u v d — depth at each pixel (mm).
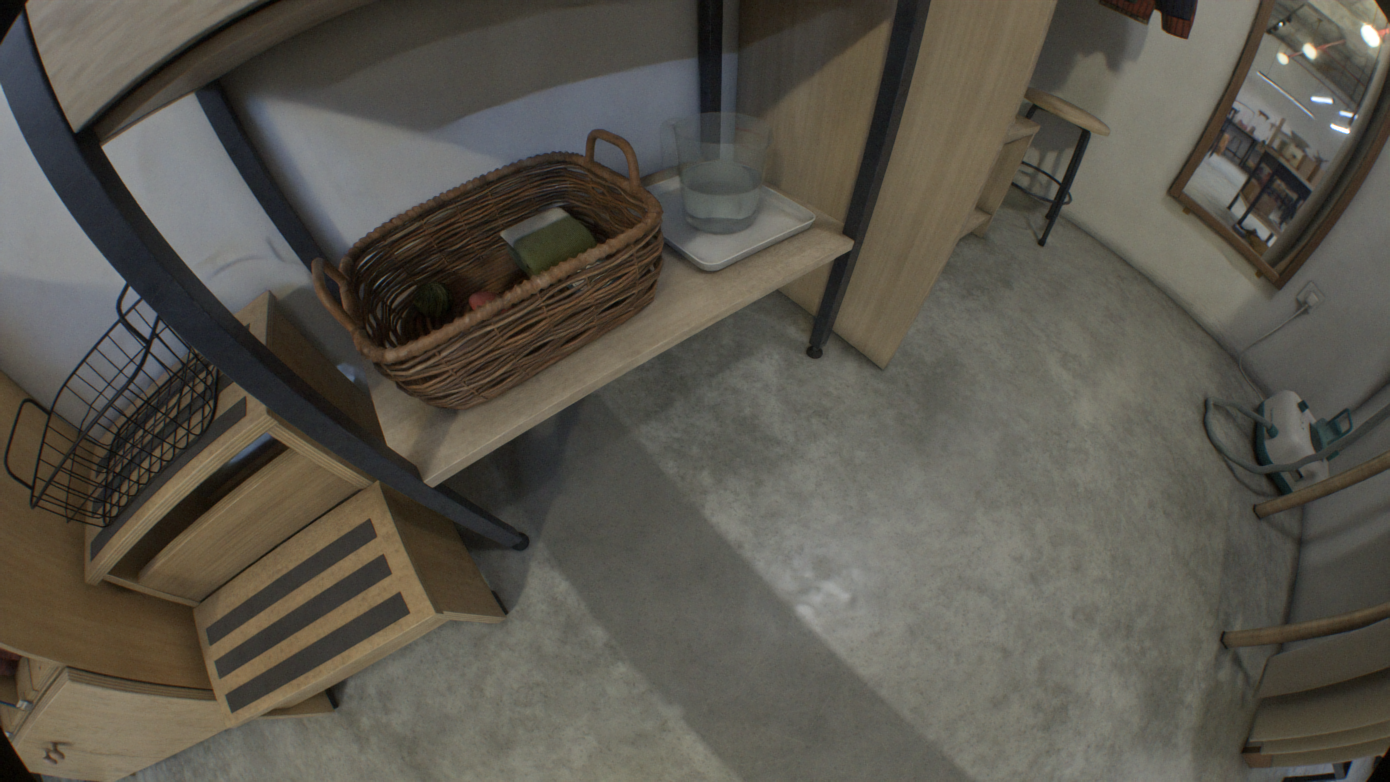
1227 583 464
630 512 650
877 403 760
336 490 397
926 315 888
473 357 344
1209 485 606
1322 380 507
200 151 225
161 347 302
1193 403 741
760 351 829
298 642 307
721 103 649
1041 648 487
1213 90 486
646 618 557
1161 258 956
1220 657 374
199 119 201
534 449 711
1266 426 584
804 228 564
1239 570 471
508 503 654
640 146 629
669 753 441
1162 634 448
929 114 427
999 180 920
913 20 296
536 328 371
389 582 364
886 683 489
